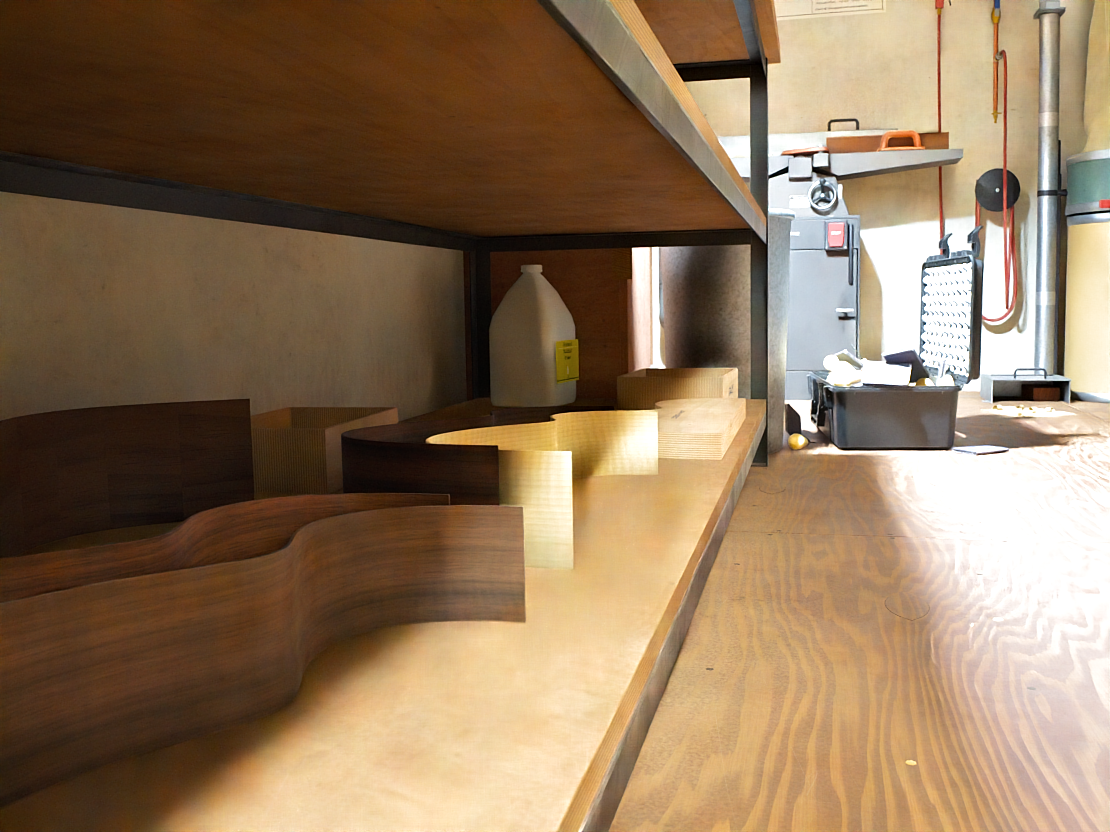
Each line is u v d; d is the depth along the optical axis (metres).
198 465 1.030
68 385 1.108
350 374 1.795
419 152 1.000
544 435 1.101
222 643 0.514
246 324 1.462
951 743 0.810
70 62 0.600
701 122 0.919
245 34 0.551
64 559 0.520
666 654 0.715
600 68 0.639
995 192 3.661
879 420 2.367
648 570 0.819
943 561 1.374
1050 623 1.101
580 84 0.700
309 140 0.913
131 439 1.000
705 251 2.286
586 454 1.262
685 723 0.863
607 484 1.208
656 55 0.657
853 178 3.705
